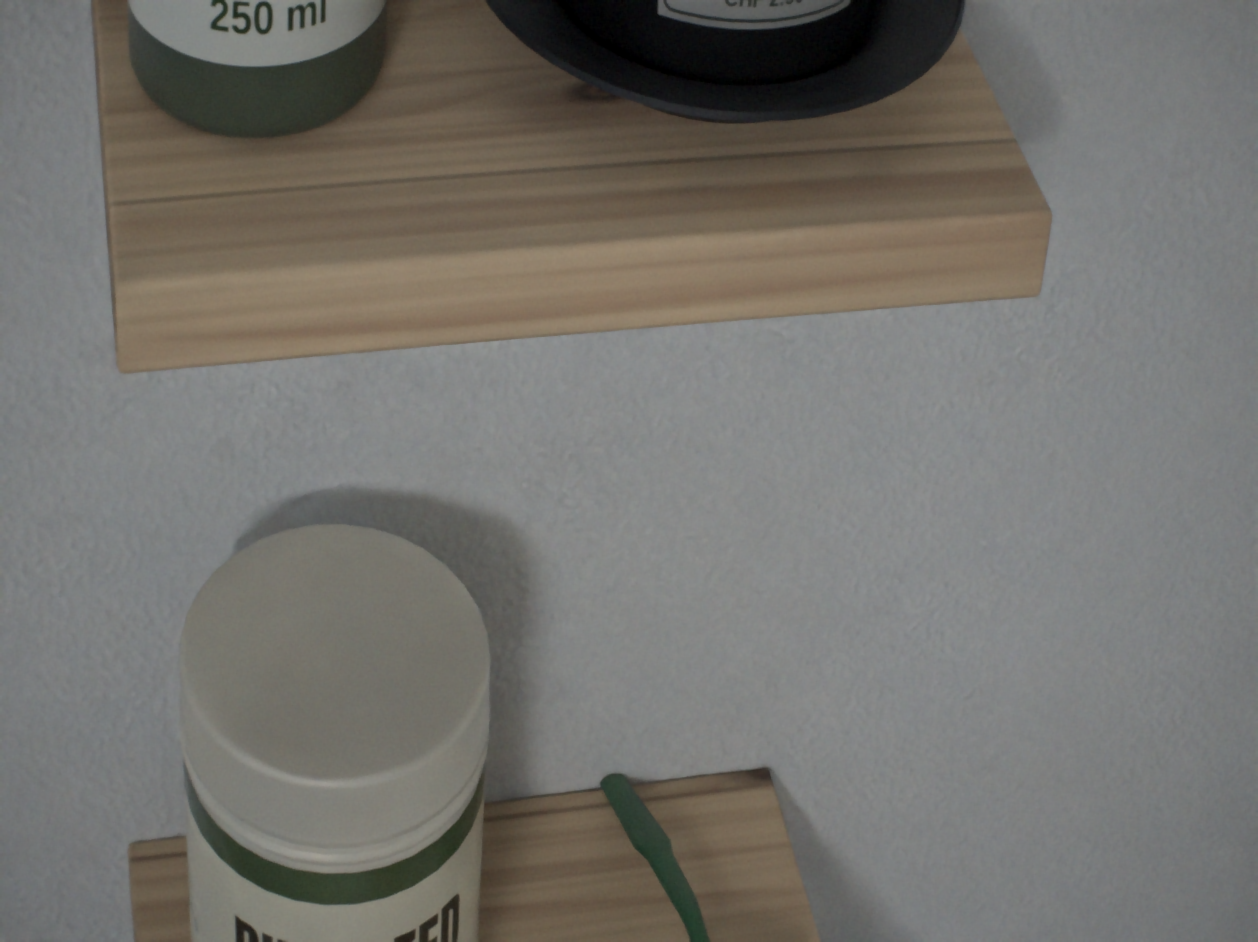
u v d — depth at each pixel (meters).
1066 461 0.771
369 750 0.623
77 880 0.762
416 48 0.570
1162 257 0.741
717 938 0.753
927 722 0.812
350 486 0.713
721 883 0.768
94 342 0.670
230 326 0.515
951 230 0.545
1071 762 0.837
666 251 0.531
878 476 0.756
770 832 0.784
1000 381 0.749
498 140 0.549
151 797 0.752
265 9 0.522
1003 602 0.794
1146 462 0.779
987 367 0.746
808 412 0.738
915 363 0.739
